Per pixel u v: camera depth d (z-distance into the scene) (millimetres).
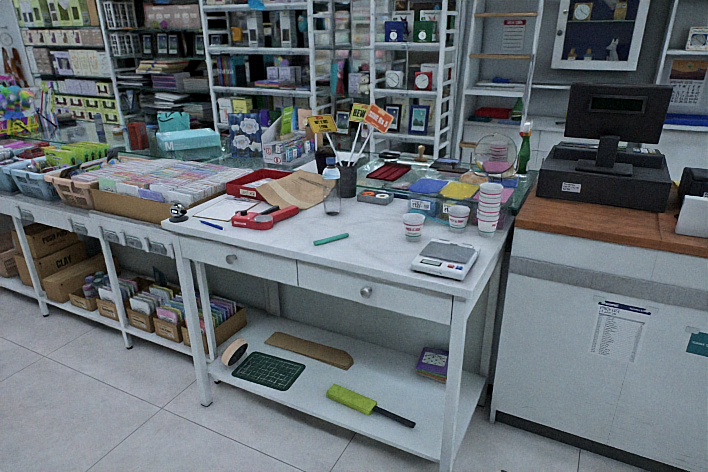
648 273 1490
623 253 1502
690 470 1658
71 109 4674
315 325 2435
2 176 2479
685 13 3022
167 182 2076
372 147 3351
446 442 1539
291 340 2239
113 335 2584
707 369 1514
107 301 2476
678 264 1443
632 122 1652
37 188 2386
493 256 1476
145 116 4623
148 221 2043
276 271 1606
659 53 3163
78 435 1954
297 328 2343
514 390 1862
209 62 3721
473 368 2095
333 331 2393
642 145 3108
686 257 1427
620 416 1702
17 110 3220
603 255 1532
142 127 2605
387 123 1850
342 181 1935
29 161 2519
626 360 1619
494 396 1914
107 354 2435
